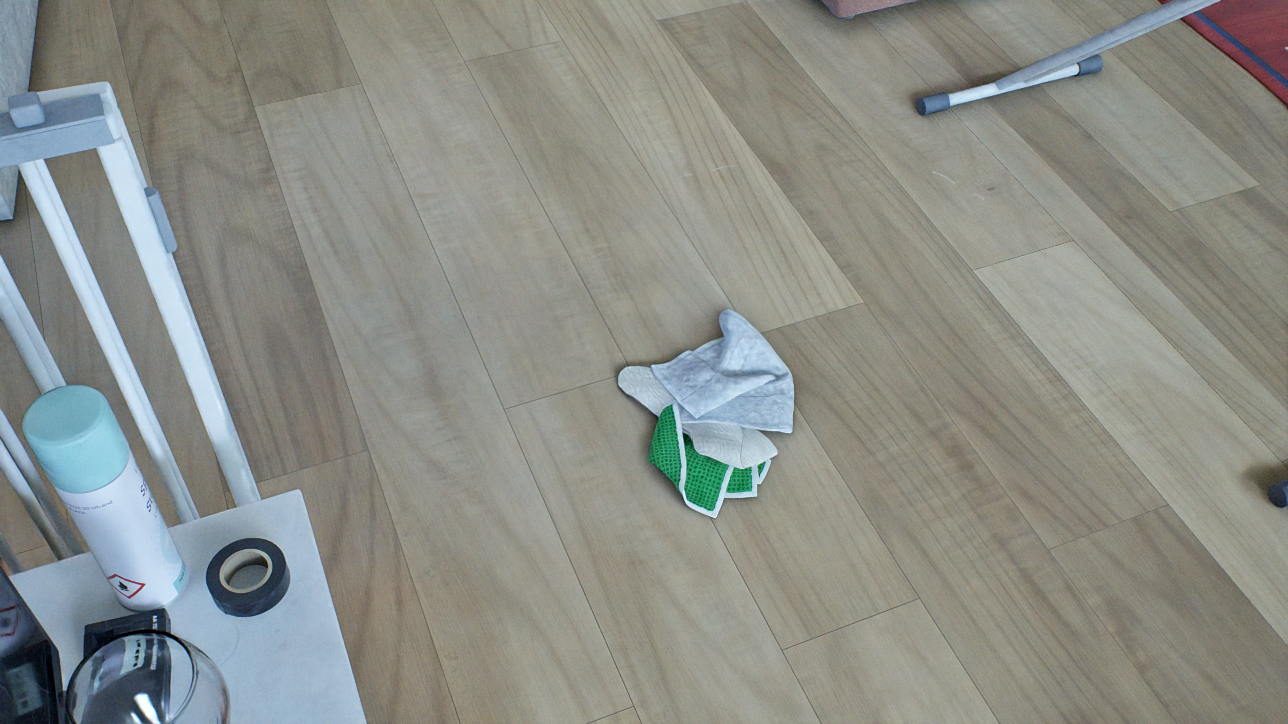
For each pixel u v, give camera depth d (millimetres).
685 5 2387
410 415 1691
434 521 1576
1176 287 1897
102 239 1909
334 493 1601
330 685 926
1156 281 1905
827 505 1608
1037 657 1468
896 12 2389
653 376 1738
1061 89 2234
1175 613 1513
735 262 1910
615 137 2109
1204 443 1693
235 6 2346
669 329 1811
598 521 1582
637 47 2289
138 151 2053
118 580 928
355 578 1517
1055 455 1672
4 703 707
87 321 1793
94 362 1741
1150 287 1895
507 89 2192
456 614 1487
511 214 1971
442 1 2375
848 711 1416
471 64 2240
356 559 1535
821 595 1517
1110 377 1770
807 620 1494
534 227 1952
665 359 1771
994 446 1680
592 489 1615
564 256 1909
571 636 1471
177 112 2125
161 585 948
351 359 1756
